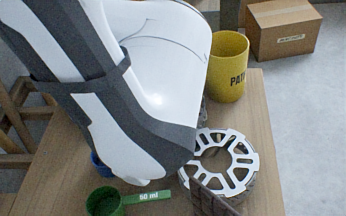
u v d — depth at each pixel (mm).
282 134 1620
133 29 300
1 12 171
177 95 278
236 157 500
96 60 188
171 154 266
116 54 204
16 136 790
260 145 562
